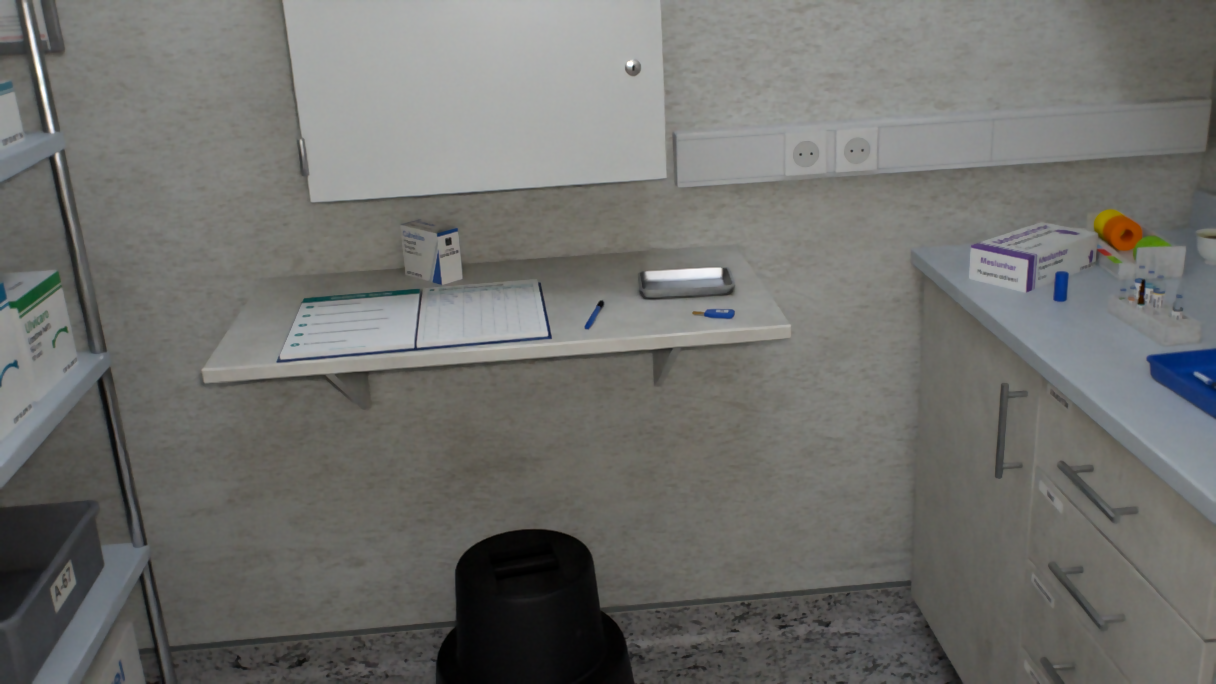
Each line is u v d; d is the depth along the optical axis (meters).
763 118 2.295
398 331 1.935
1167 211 2.428
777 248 2.387
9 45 2.126
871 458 2.568
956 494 2.285
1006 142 2.304
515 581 2.212
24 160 1.718
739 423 2.513
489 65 1.900
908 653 2.603
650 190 2.325
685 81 2.258
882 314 2.455
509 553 2.325
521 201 2.312
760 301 2.022
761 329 1.900
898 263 2.419
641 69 1.922
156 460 2.434
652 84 1.932
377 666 2.636
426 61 1.890
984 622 2.186
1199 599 1.444
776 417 2.515
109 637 2.069
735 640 2.677
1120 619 1.636
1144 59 2.316
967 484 2.220
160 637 2.166
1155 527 1.537
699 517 2.583
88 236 2.266
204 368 1.851
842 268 2.413
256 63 2.183
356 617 2.598
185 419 2.409
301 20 1.853
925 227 2.398
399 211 2.299
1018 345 1.884
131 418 2.398
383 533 2.533
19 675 1.708
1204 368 1.713
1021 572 1.993
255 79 2.192
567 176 1.972
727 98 2.276
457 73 1.900
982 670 2.216
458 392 2.437
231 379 1.856
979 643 2.221
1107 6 2.275
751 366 2.471
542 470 2.513
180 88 2.187
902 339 2.478
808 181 2.345
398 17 1.864
